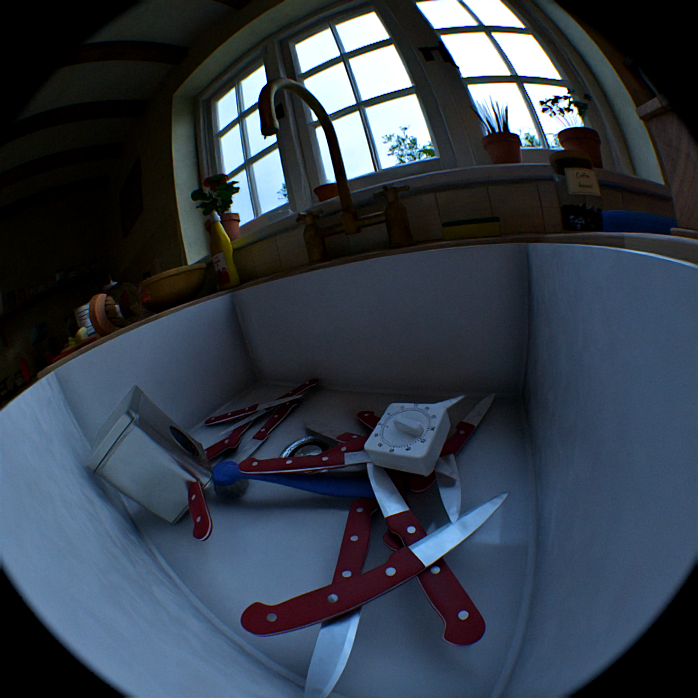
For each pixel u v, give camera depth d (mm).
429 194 407
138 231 977
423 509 215
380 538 195
